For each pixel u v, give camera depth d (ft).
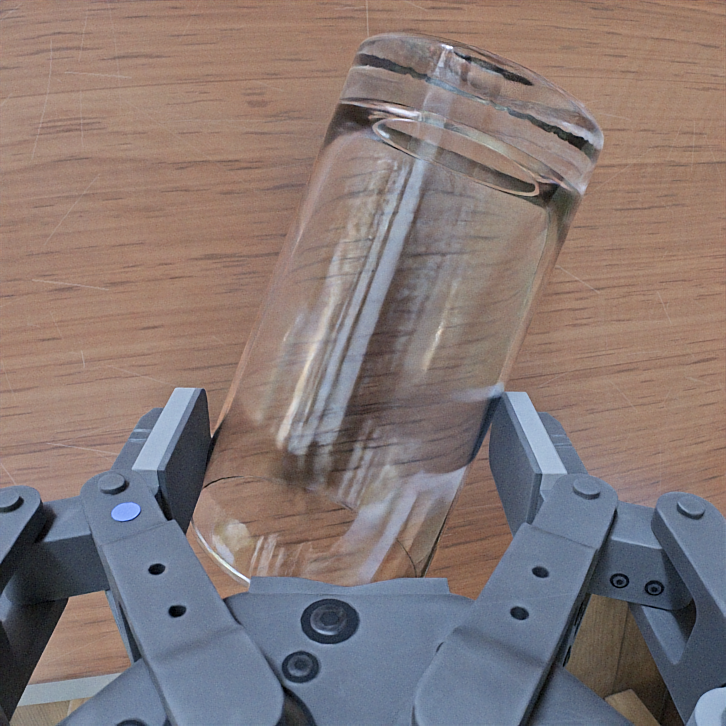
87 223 0.531
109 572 0.293
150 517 0.341
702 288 0.713
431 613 0.289
